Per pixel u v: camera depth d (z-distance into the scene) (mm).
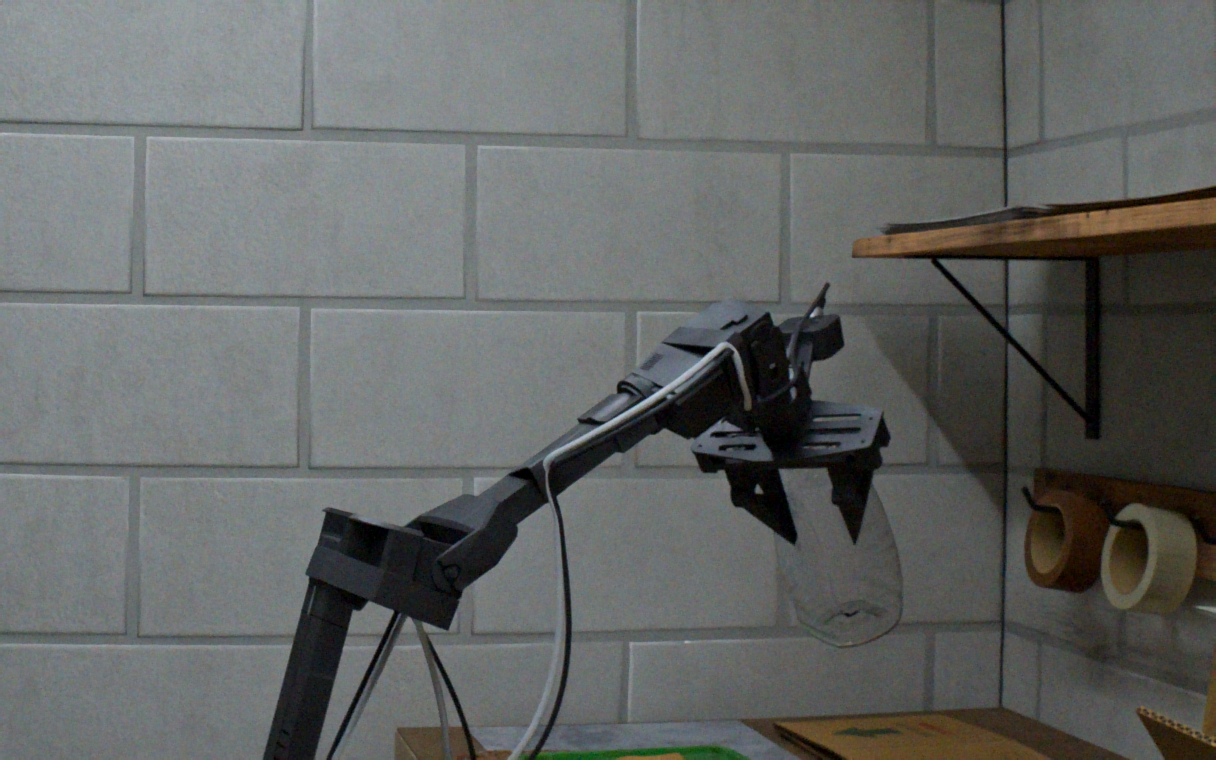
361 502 2262
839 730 2120
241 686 2229
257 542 2244
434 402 2279
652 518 2298
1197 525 1706
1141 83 2048
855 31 2373
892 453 2336
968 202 2373
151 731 2213
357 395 2270
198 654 2226
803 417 1429
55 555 2218
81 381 2236
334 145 2291
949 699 2322
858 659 2312
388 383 2275
